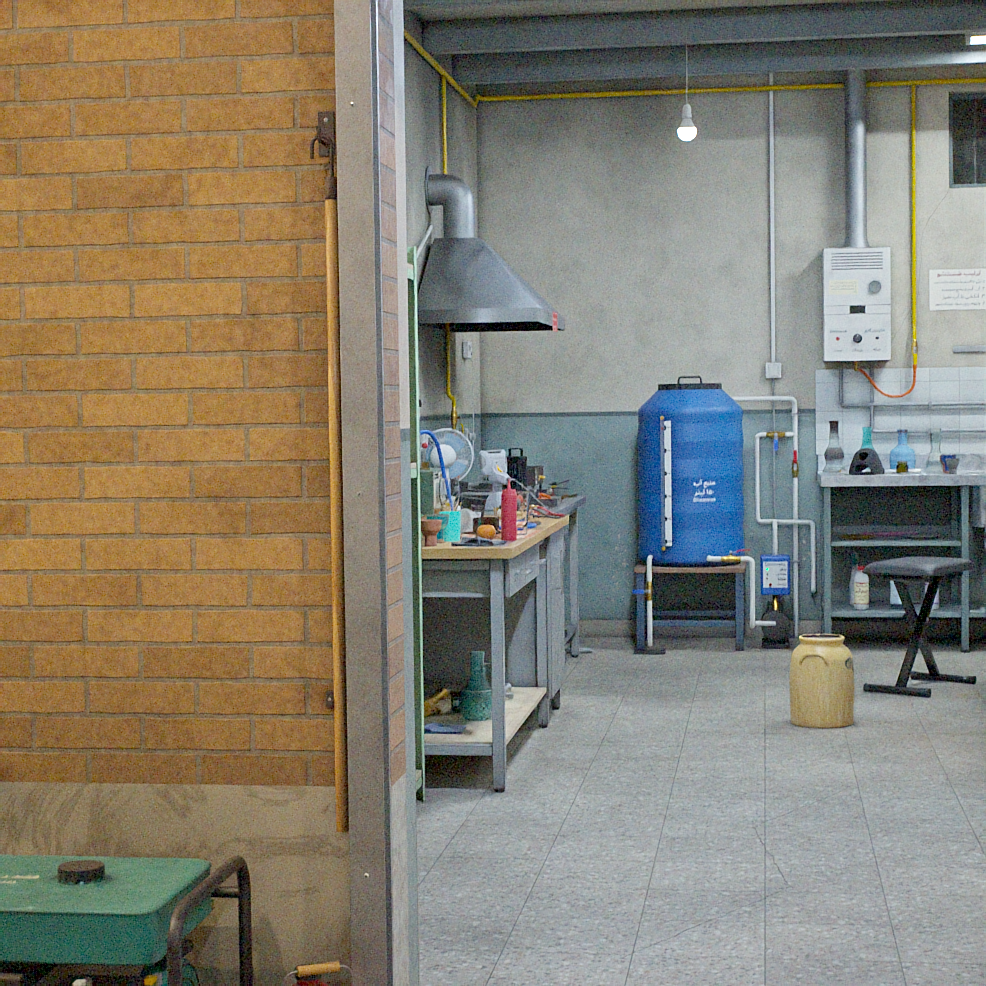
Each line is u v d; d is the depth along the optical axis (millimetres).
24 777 3686
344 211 3471
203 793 3637
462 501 7641
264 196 3562
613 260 10298
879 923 4629
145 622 3636
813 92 10105
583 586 10409
